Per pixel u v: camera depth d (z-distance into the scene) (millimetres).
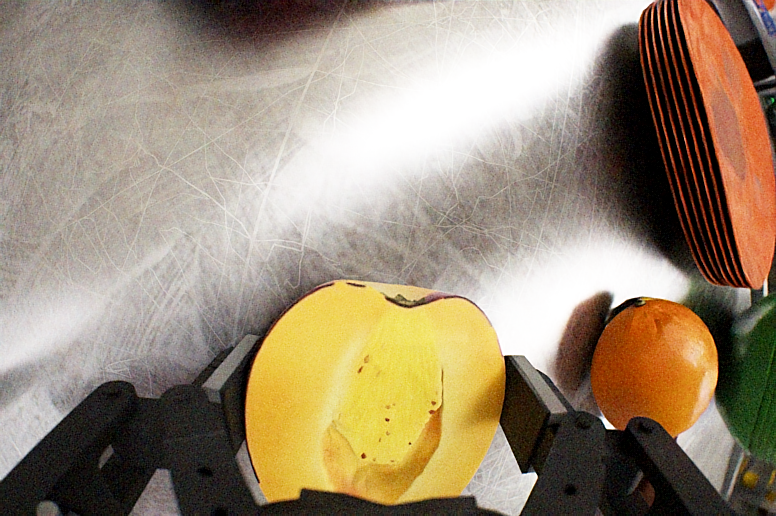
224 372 83
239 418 83
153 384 109
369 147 126
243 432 86
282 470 86
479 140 137
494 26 138
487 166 138
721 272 139
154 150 106
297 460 87
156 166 107
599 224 156
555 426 74
